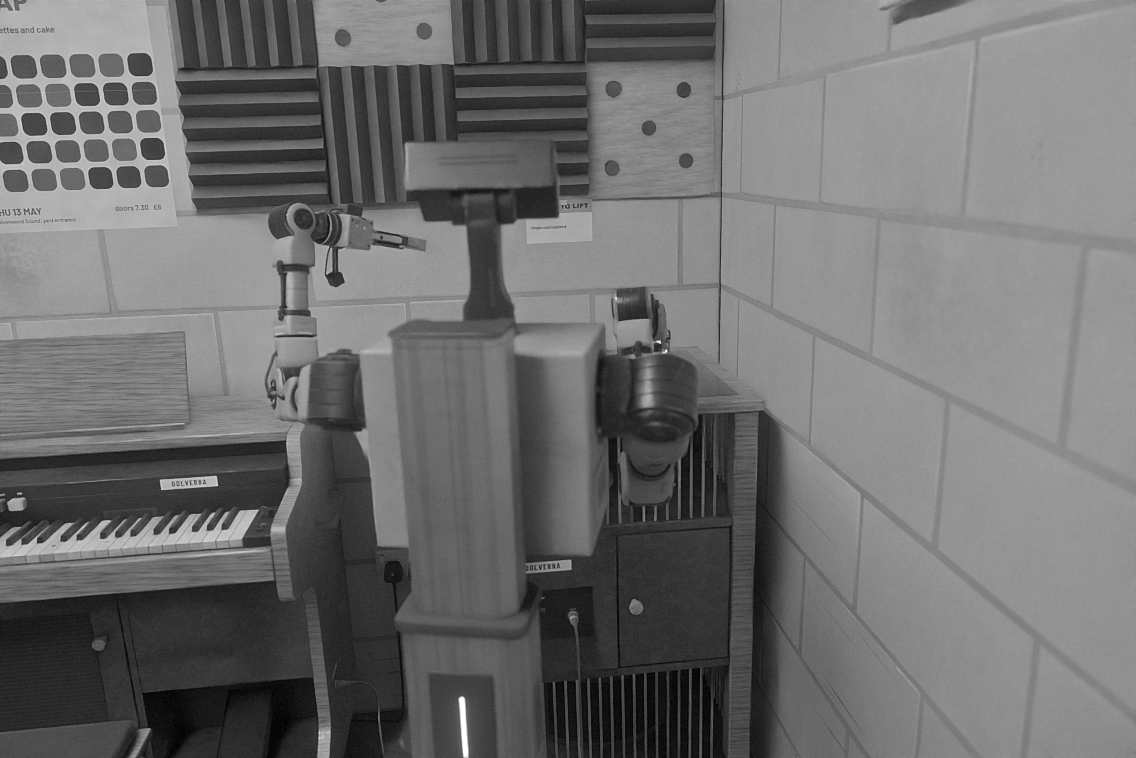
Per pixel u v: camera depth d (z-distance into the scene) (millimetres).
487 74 1913
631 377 1123
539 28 1929
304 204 1528
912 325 1216
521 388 1049
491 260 1085
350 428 1195
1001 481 1028
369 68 1893
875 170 1296
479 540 994
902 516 1278
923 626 1235
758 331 1878
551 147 1064
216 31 1850
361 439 2138
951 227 1104
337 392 1172
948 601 1164
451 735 1049
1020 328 975
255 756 1899
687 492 1873
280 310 1504
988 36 1004
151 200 1941
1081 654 906
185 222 1963
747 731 1865
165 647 1821
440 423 964
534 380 1044
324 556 1907
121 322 2000
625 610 1761
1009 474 1012
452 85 1935
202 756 1971
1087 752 905
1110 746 870
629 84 1994
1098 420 860
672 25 1938
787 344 1708
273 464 1711
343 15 1887
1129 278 808
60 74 1856
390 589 2247
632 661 1793
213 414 1882
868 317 1351
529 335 1128
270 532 1581
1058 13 885
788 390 1717
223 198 1915
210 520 1626
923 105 1150
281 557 1563
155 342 1805
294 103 1883
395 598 2191
